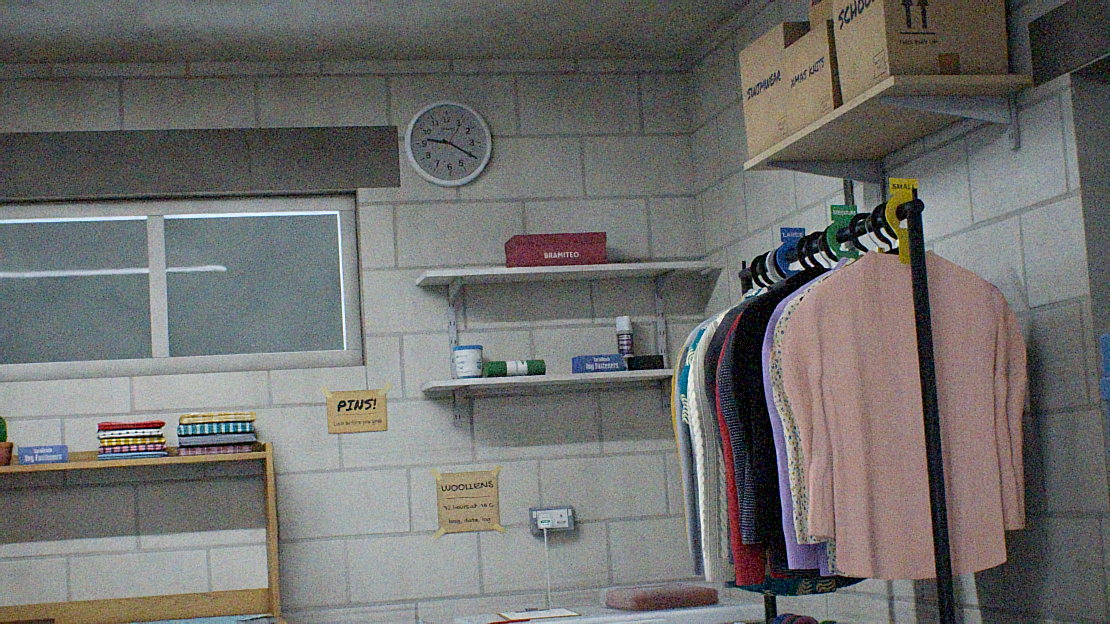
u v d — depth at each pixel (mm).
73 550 5550
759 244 5516
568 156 6065
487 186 5988
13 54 5559
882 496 3570
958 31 3761
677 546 5995
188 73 5805
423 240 5917
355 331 5896
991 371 3641
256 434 5720
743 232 5661
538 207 6020
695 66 6085
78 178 5680
